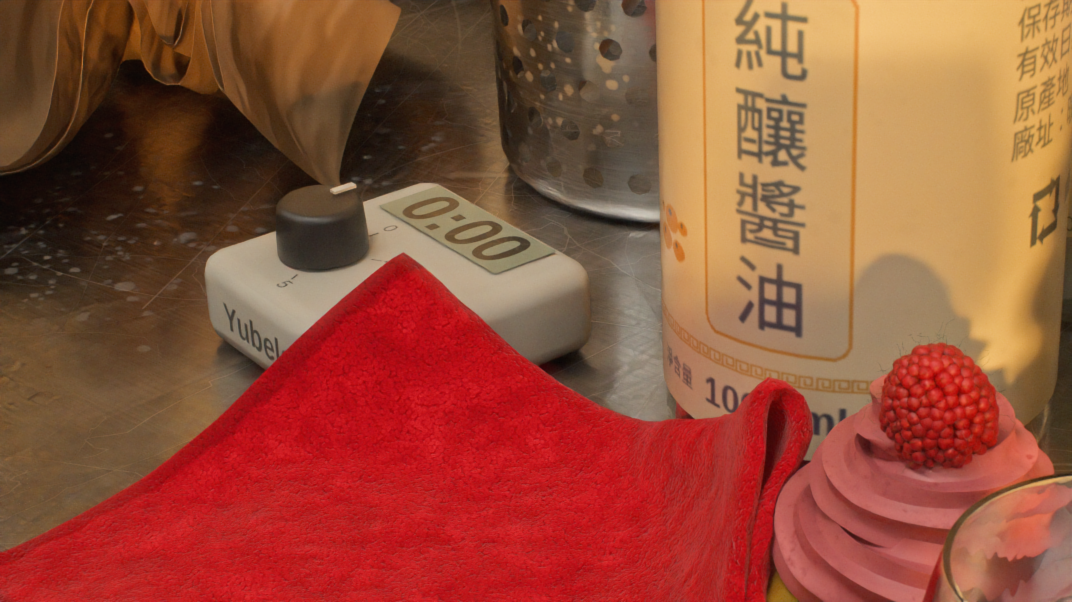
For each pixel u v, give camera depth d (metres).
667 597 0.462
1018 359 0.480
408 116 0.714
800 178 0.453
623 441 0.516
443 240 0.581
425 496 0.511
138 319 0.605
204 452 0.529
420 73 0.744
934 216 0.454
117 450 0.548
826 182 0.452
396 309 0.538
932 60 0.440
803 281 0.463
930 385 0.405
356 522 0.503
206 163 0.690
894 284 0.460
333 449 0.526
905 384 0.407
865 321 0.464
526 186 0.666
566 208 0.652
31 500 0.530
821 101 0.445
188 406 0.565
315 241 0.566
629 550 0.484
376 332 0.536
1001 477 0.412
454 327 0.538
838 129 0.446
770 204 0.459
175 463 0.528
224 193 0.671
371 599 0.477
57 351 0.592
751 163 0.458
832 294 0.462
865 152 0.448
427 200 0.602
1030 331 0.480
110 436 0.554
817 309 0.465
